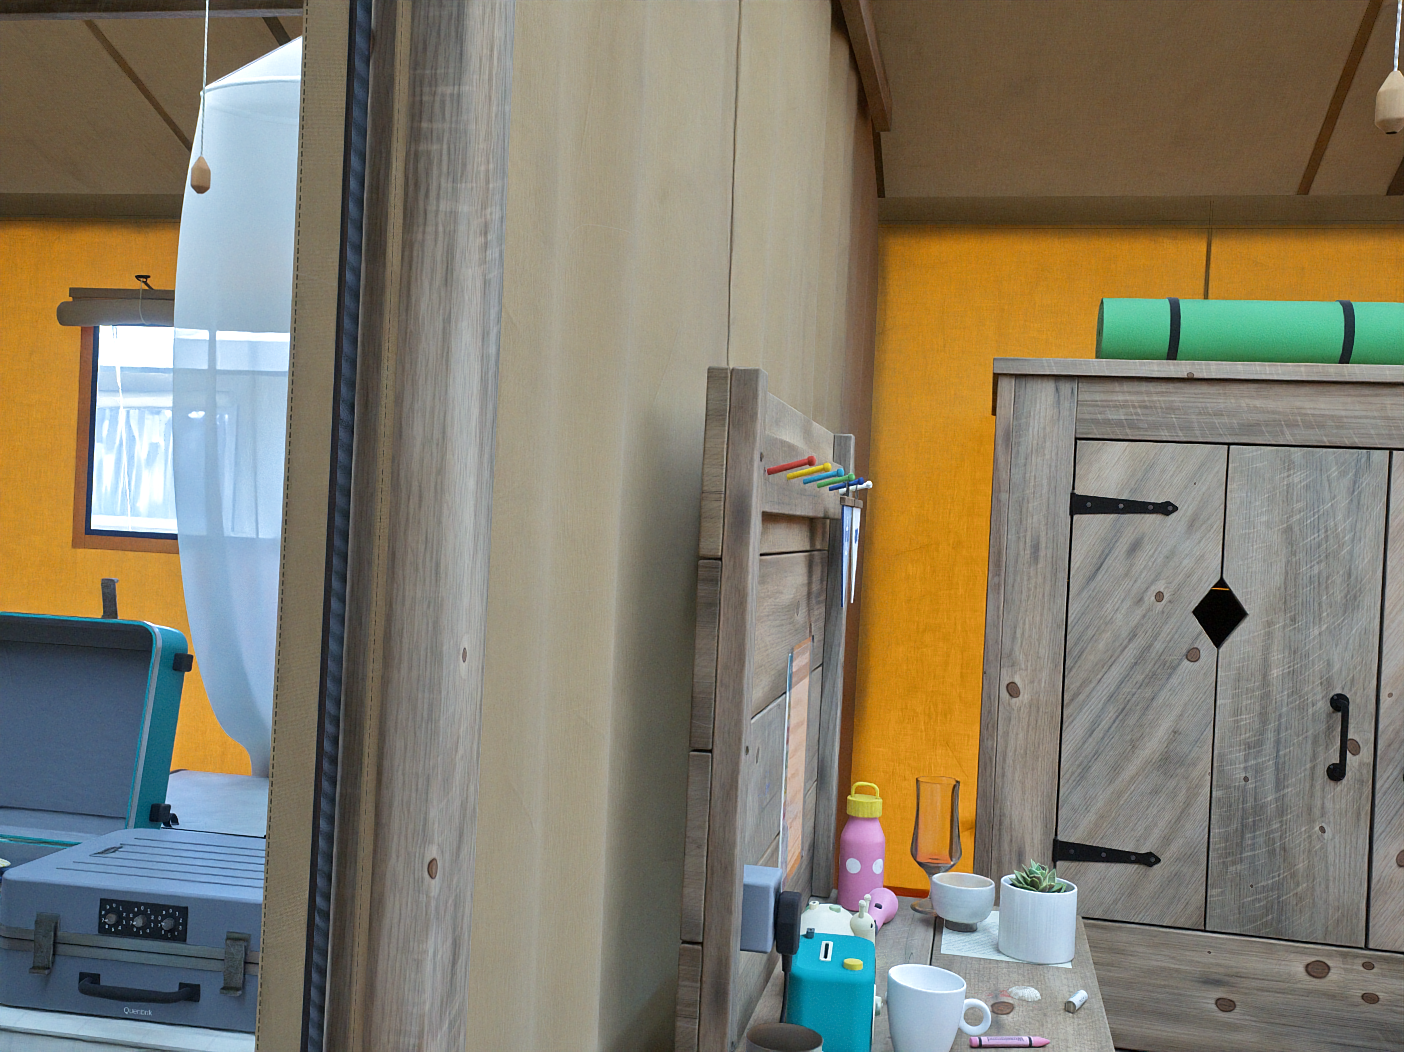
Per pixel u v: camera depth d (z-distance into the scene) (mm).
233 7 2932
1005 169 3345
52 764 2874
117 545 3947
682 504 1438
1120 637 2473
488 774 906
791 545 1698
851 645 3473
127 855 2386
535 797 1002
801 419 1729
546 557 1015
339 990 750
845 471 2085
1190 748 2449
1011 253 3444
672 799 1479
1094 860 2479
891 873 3500
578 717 1099
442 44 739
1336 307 2475
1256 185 3297
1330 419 2401
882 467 3512
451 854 768
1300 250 3314
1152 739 2462
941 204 3482
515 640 933
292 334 794
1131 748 2469
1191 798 2449
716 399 1254
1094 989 1733
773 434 1391
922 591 3485
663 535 1368
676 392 1379
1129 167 3281
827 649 2090
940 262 3478
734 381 1250
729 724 1251
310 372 792
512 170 903
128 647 2893
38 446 4000
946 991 1424
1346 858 2398
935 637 3480
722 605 1252
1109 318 2524
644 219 1265
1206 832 2444
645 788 1364
